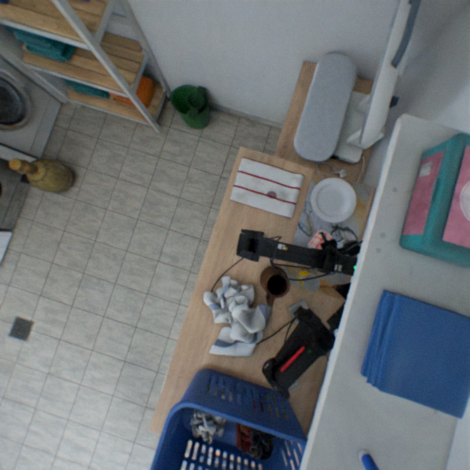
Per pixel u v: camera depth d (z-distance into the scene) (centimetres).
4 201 171.0
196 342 93.9
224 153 189.6
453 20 81.4
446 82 74.8
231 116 191.8
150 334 179.7
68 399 176.5
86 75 139.9
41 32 105.9
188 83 169.6
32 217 186.4
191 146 190.1
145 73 174.1
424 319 38.7
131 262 183.6
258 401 80.8
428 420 42.4
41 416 175.7
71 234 185.3
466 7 76.6
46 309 181.3
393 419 42.4
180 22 119.4
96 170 188.9
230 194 98.1
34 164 160.8
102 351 178.9
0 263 183.9
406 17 63.9
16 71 153.4
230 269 95.9
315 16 95.8
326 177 98.3
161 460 73.9
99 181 188.3
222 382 85.6
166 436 70.3
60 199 187.3
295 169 98.7
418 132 46.2
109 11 108.5
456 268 44.3
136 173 188.6
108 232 185.4
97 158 189.6
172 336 179.5
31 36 125.4
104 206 186.8
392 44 63.7
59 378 177.6
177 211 186.4
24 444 174.5
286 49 115.5
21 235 185.4
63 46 132.1
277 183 97.8
